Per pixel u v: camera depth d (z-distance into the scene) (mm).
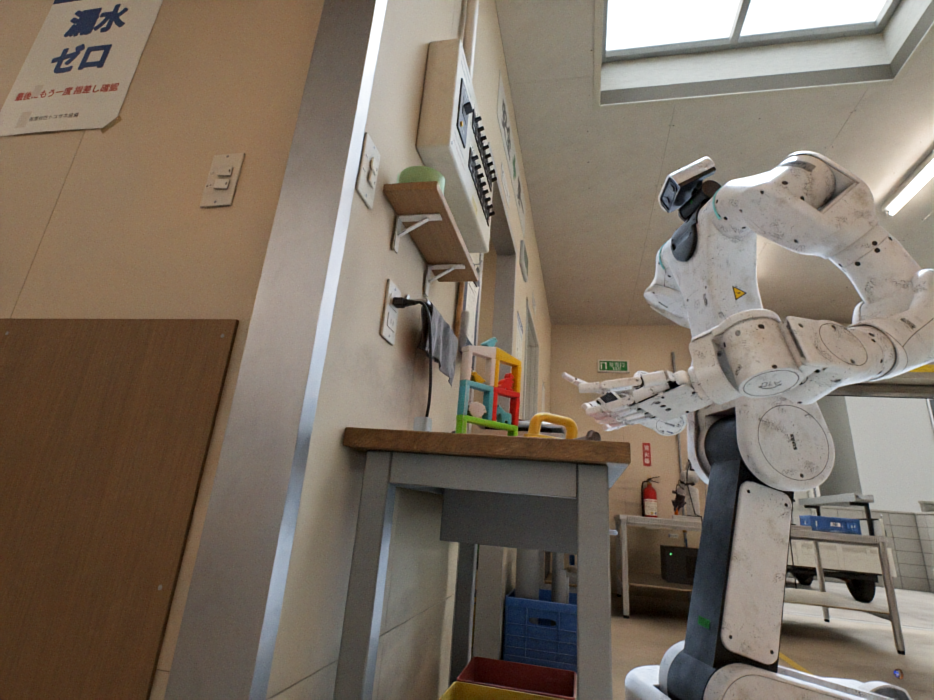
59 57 1324
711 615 889
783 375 680
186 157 1099
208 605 668
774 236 951
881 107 2816
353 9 1016
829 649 3439
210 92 1156
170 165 1101
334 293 835
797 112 2898
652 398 775
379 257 1041
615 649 2924
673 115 2996
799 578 6707
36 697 755
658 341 6076
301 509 751
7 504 881
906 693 989
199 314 946
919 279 816
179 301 967
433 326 1191
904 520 9307
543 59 2705
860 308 905
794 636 3788
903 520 9310
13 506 877
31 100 1284
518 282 3238
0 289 1078
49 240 1099
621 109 2986
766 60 2839
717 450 1023
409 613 1209
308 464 770
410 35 1233
